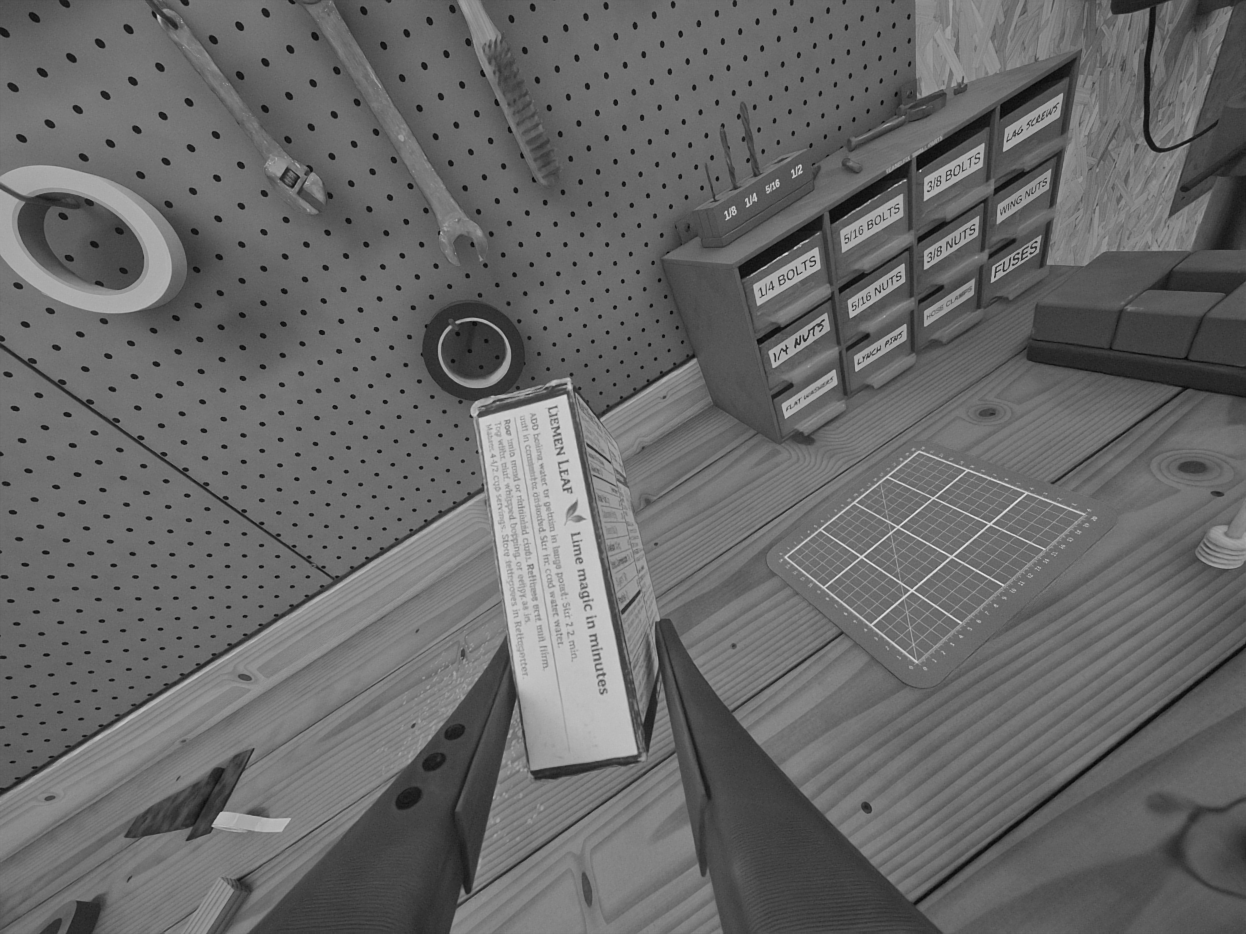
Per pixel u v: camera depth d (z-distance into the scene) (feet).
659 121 1.661
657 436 2.312
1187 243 3.479
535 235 1.684
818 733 1.065
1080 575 1.075
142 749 2.047
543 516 0.317
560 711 0.289
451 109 1.426
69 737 1.913
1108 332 1.385
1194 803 0.759
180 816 1.762
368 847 0.180
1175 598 0.968
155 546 1.694
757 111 1.773
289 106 1.290
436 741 0.238
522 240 1.675
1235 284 1.268
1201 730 0.815
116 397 1.448
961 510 1.315
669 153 1.725
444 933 0.180
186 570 1.775
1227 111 1.956
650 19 1.509
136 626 1.804
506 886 1.107
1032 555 1.143
